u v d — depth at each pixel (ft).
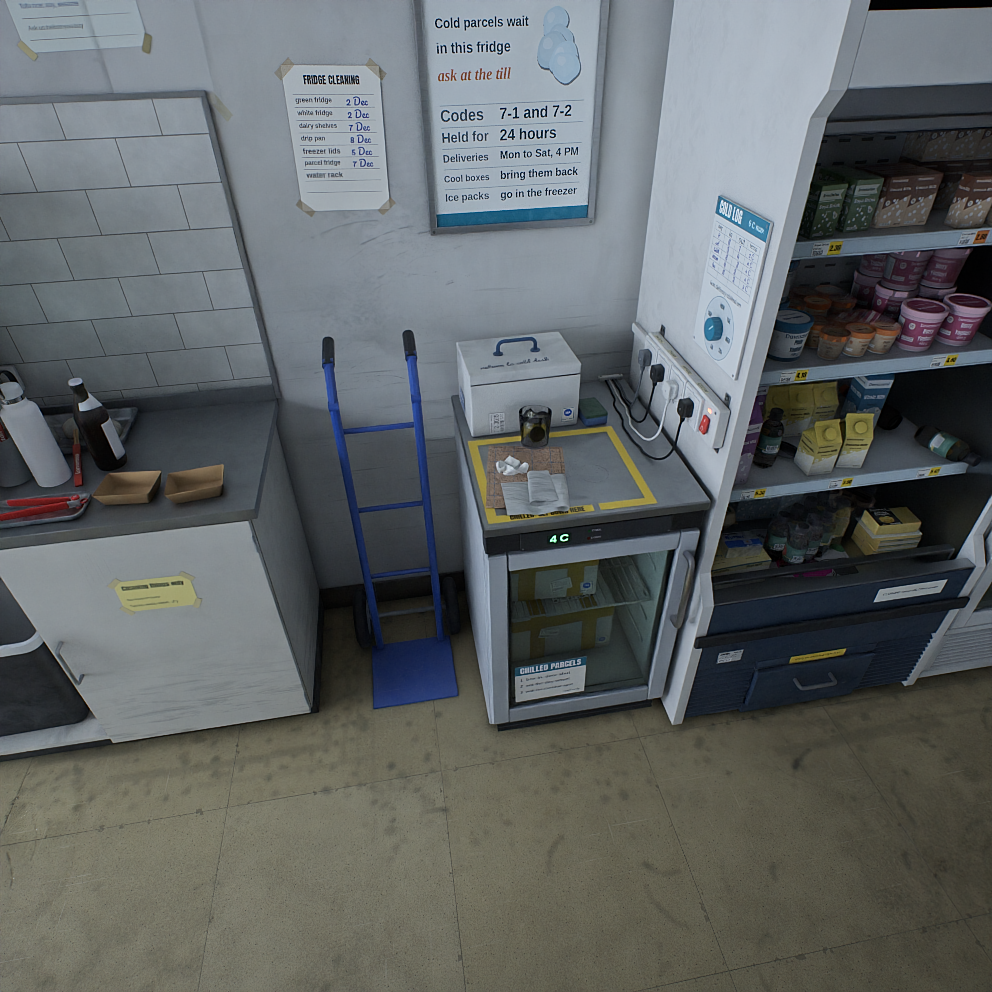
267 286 5.474
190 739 6.473
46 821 5.846
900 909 5.165
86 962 4.978
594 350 6.363
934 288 5.255
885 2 2.992
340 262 5.457
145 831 5.759
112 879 5.447
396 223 5.347
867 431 5.396
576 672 5.904
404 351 5.503
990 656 6.769
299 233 5.267
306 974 4.891
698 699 6.208
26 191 4.761
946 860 5.448
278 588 5.511
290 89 4.671
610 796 5.935
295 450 6.468
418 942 5.043
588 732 6.455
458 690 6.875
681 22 4.548
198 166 4.850
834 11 3.077
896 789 5.939
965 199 4.520
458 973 4.878
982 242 4.570
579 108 5.042
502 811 5.844
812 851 5.525
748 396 4.334
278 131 4.820
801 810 5.803
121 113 4.578
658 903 5.230
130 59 4.424
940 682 6.846
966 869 5.390
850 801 5.859
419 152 5.062
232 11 4.363
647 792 5.959
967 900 5.207
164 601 5.146
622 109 5.122
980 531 5.626
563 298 5.985
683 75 4.609
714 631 5.569
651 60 4.953
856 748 6.267
